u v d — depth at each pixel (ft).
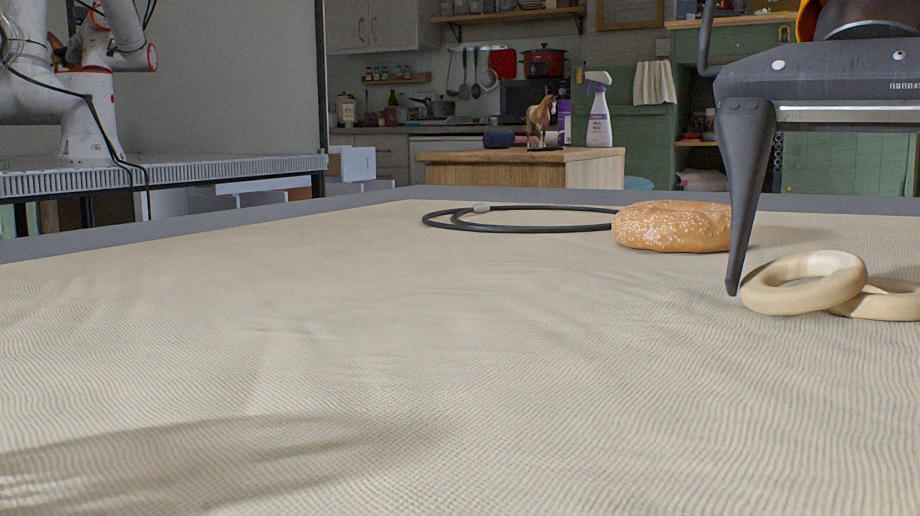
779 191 11.810
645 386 0.781
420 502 0.543
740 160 1.189
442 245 1.748
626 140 12.600
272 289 1.283
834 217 2.193
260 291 1.268
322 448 0.638
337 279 1.362
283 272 1.436
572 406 0.727
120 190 5.985
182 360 0.889
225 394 0.772
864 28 1.193
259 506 0.540
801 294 1.016
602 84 7.925
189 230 2.096
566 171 6.470
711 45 11.953
